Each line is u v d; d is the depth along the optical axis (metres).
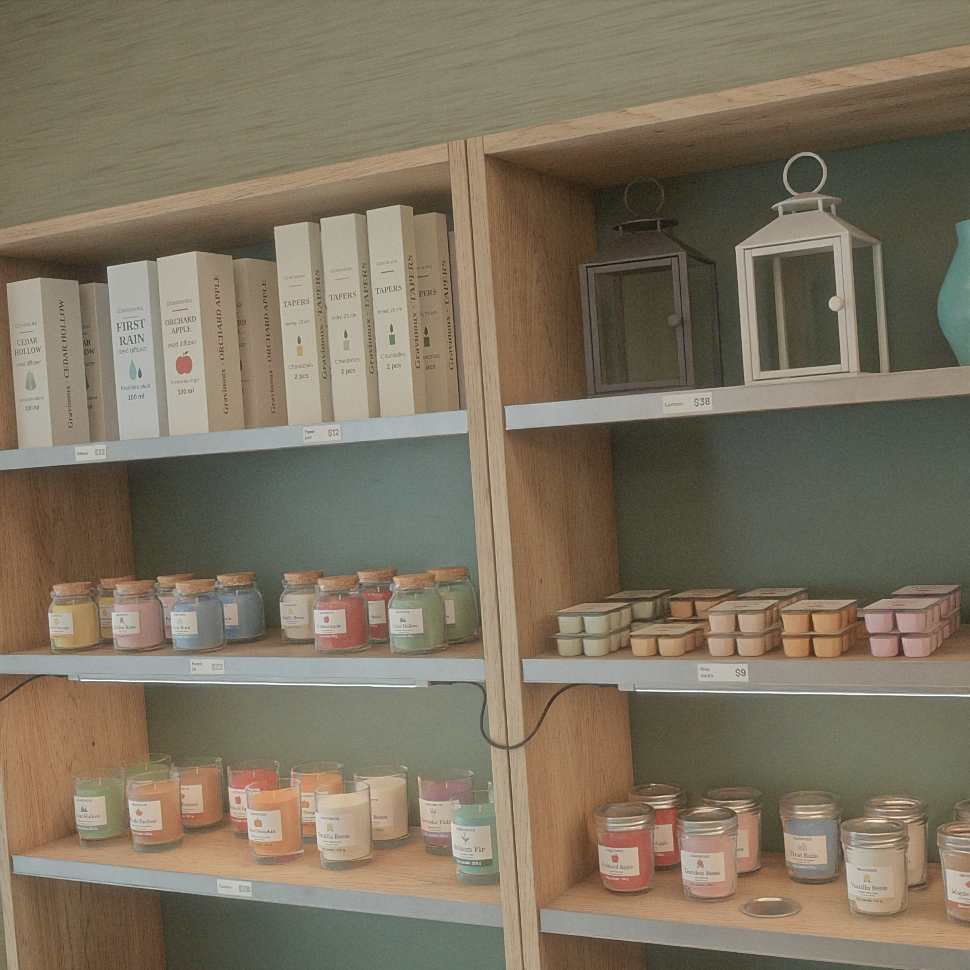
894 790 1.754
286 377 1.862
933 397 1.613
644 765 1.910
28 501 2.120
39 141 2.382
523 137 1.604
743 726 1.842
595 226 1.901
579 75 1.915
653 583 1.890
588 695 1.804
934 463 1.711
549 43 1.934
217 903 2.271
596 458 1.865
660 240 1.651
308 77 2.121
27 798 2.088
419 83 2.032
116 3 2.288
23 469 2.115
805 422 1.783
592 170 1.768
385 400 1.789
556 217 1.794
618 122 1.549
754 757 1.837
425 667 1.707
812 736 1.799
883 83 1.420
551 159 1.683
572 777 1.751
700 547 1.857
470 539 2.018
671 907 1.627
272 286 2.026
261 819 1.913
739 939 1.537
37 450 1.987
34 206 2.395
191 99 2.226
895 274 1.721
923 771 1.736
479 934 2.045
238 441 1.821
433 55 2.019
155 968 2.307
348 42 2.085
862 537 1.757
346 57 2.088
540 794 1.672
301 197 1.811
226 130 2.197
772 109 1.502
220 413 1.913
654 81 1.866
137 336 1.949
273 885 1.832
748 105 1.480
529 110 1.953
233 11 2.180
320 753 2.160
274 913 2.218
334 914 2.163
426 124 2.030
